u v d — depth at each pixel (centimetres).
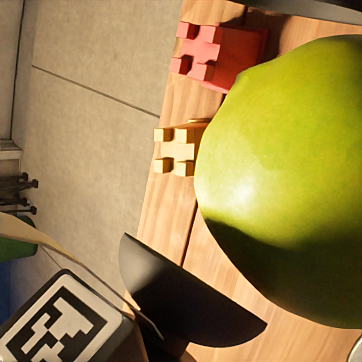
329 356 12.9
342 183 6.1
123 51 135.3
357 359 10.5
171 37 117.8
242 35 44.2
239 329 7.1
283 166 6.5
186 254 60.0
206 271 57.2
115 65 139.4
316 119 6.3
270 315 14.6
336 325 7.7
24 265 217.9
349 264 6.5
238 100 8.1
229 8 50.2
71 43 160.1
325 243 6.5
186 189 58.7
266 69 8.3
